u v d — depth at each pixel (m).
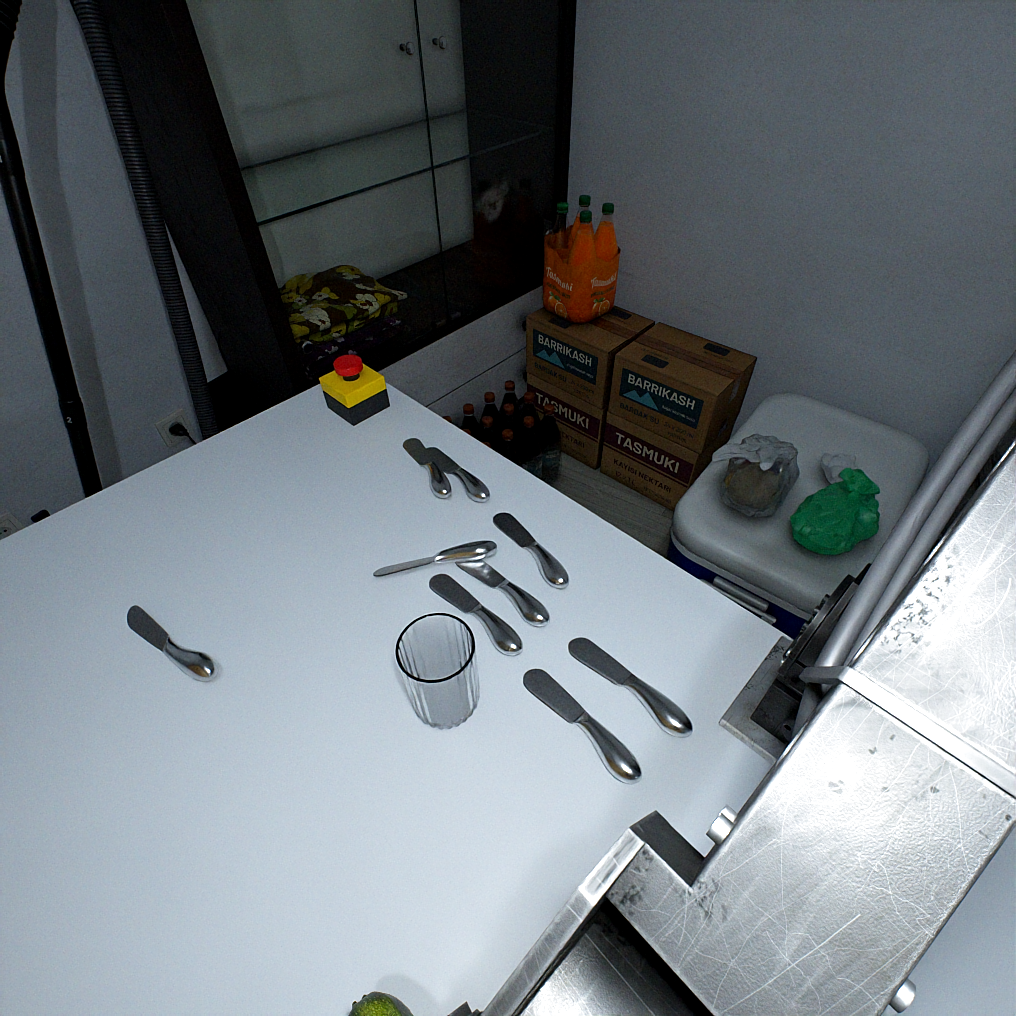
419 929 0.428
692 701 0.547
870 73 1.094
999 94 0.996
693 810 0.481
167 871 0.456
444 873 0.452
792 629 1.132
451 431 0.833
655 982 0.113
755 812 0.110
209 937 0.426
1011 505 0.112
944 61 1.019
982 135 1.037
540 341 1.735
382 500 0.738
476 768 0.507
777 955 0.101
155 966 0.415
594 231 1.696
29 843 0.471
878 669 0.110
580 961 0.111
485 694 0.554
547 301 1.707
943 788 0.101
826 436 1.347
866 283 1.290
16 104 1.059
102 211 1.235
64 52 1.087
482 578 0.643
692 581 0.643
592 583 0.643
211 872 0.455
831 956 0.099
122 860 0.461
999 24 0.953
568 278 1.597
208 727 0.535
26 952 0.421
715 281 1.527
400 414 0.862
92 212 1.220
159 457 1.559
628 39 1.350
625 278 1.712
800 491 1.223
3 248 1.120
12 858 0.463
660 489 1.744
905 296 1.253
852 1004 0.096
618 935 0.119
